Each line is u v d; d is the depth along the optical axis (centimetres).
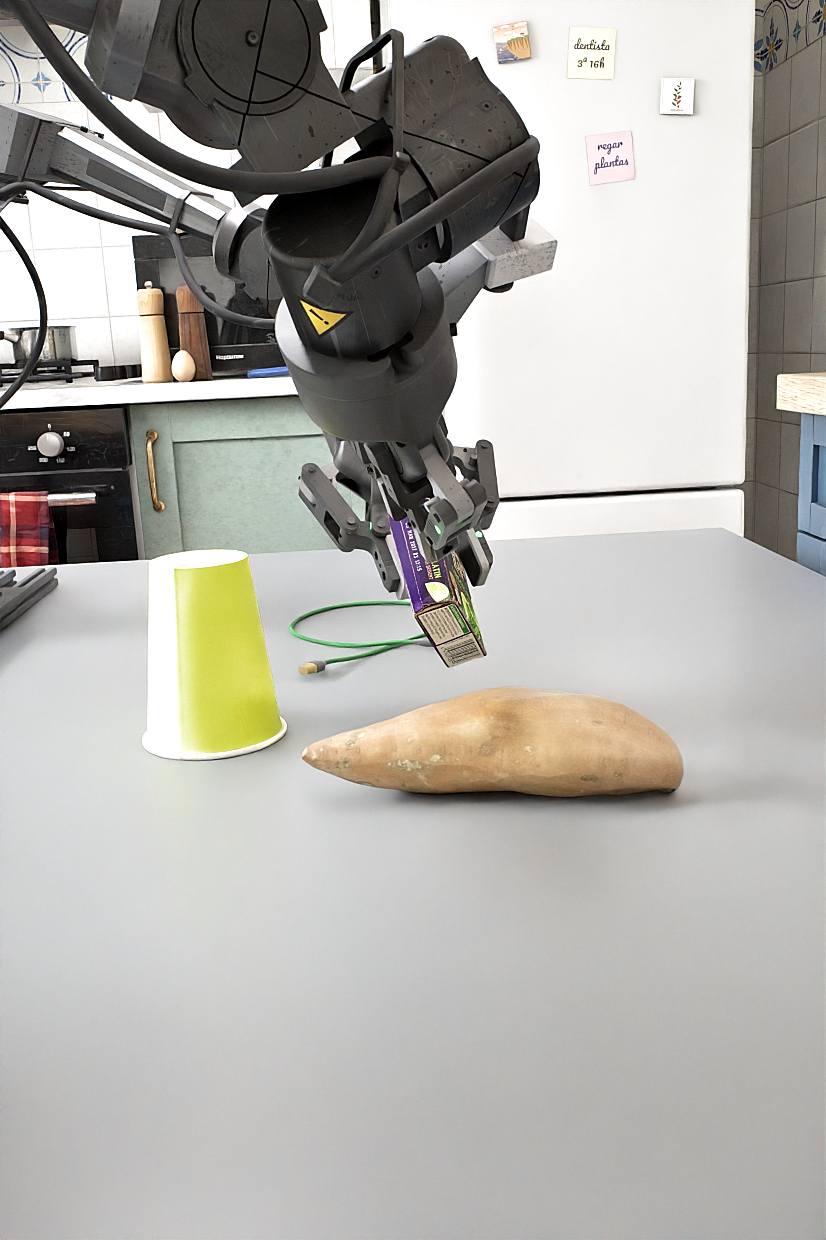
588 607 99.0
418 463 51.2
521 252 48.4
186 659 65.6
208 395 195.3
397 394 47.6
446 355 48.7
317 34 40.4
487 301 188.8
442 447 51.4
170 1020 40.2
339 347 46.1
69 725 73.6
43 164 83.2
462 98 43.5
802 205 230.4
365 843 53.9
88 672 86.0
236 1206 31.3
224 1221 30.8
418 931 45.5
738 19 181.0
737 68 182.7
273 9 39.7
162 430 200.1
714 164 185.9
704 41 181.4
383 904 47.9
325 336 45.7
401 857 52.2
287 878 50.7
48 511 191.9
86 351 251.9
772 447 254.8
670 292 190.3
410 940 44.9
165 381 203.9
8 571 118.8
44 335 101.4
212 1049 38.4
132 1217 31.1
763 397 258.4
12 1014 41.1
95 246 246.9
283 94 40.4
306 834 55.2
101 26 38.5
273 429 201.3
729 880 48.5
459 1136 33.6
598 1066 36.5
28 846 55.4
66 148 82.4
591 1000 40.2
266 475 203.9
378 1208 31.0
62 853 54.4
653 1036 38.0
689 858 50.7
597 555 122.6
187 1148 33.7
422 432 50.3
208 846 54.4
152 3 38.2
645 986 40.9
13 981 43.3
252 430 201.2
